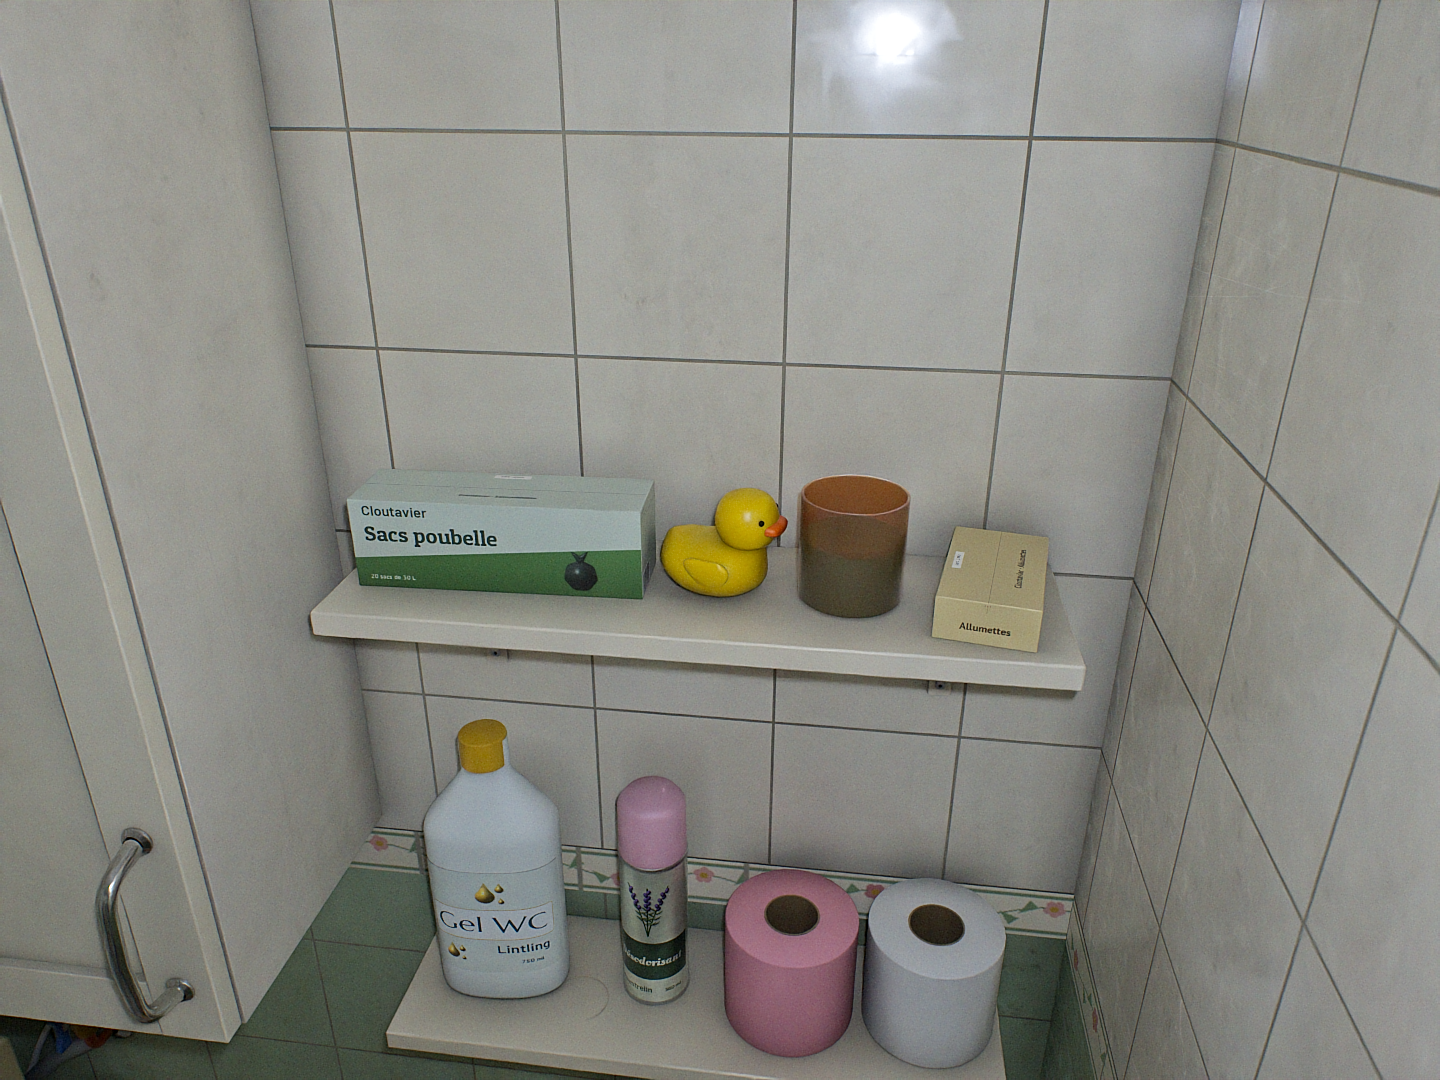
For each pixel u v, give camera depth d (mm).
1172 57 629
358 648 890
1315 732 462
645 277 727
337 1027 1094
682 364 749
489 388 776
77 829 680
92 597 591
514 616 694
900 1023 824
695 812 914
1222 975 552
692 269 720
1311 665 470
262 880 765
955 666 650
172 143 618
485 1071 1091
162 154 610
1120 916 750
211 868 701
